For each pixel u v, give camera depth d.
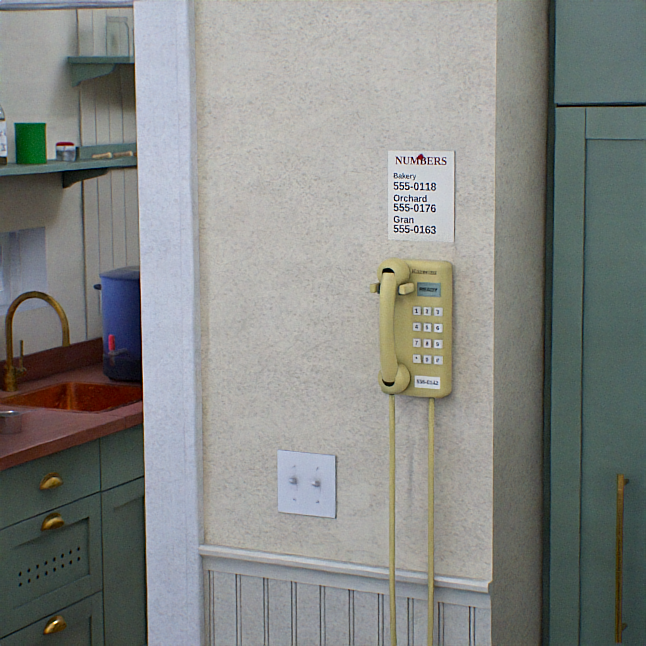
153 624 3.234
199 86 3.061
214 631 3.193
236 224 3.064
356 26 2.911
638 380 3.009
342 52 2.929
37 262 5.863
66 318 5.477
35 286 5.880
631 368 3.012
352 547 3.046
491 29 2.807
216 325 3.110
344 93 2.937
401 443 2.976
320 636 3.096
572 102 2.988
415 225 2.907
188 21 3.030
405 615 3.012
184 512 3.171
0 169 5.235
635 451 3.029
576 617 3.110
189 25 3.034
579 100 2.982
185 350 3.118
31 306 5.860
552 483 3.097
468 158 2.853
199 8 3.040
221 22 3.024
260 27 2.992
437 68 2.857
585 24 2.960
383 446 2.993
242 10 3.003
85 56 5.837
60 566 4.986
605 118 2.966
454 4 2.829
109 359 5.746
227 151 3.053
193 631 3.190
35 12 5.717
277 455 3.083
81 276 6.035
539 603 3.161
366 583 3.034
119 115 6.168
